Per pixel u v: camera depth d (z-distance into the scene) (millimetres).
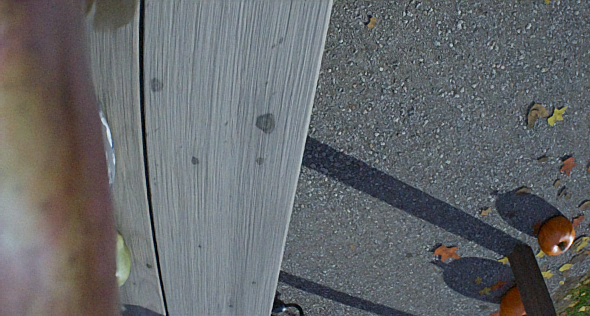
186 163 364
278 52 297
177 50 302
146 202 399
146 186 389
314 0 272
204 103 327
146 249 442
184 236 421
